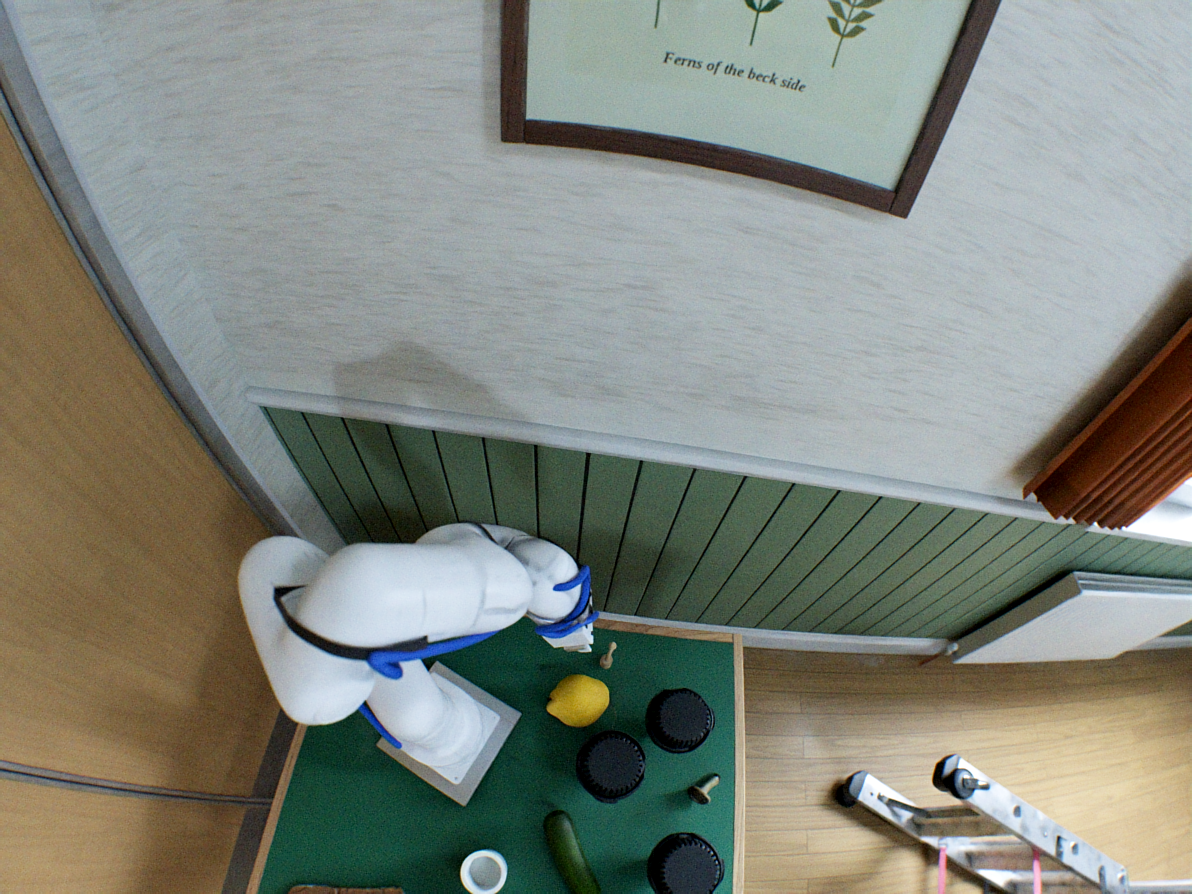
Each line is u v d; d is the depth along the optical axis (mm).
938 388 642
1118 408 553
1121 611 1040
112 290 467
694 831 615
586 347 667
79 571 475
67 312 415
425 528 1128
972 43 291
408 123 433
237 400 759
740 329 616
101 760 480
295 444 912
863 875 1052
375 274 592
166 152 434
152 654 617
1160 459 553
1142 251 403
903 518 903
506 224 529
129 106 377
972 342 570
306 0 320
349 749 629
